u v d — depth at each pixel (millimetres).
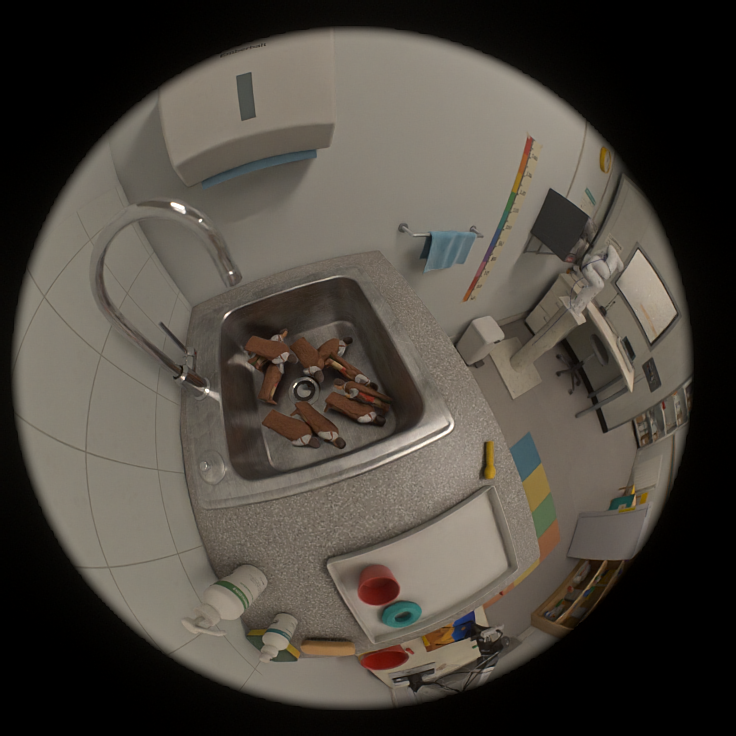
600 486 723
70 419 62
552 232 503
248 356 575
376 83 116
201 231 131
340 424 501
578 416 1108
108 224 54
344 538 245
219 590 109
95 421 109
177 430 305
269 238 439
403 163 341
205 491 263
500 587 156
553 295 1158
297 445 443
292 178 319
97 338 133
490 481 275
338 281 521
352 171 344
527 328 1625
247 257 458
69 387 69
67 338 68
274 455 461
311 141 200
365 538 245
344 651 95
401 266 689
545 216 489
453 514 254
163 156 114
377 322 455
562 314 766
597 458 889
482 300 1105
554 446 1056
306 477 290
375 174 363
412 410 402
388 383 497
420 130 247
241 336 531
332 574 199
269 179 301
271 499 269
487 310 1255
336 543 240
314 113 138
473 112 159
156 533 131
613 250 297
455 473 289
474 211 515
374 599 161
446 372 378
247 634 101
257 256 469
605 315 831
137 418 203
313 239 492
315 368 480
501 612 408
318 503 273
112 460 120
